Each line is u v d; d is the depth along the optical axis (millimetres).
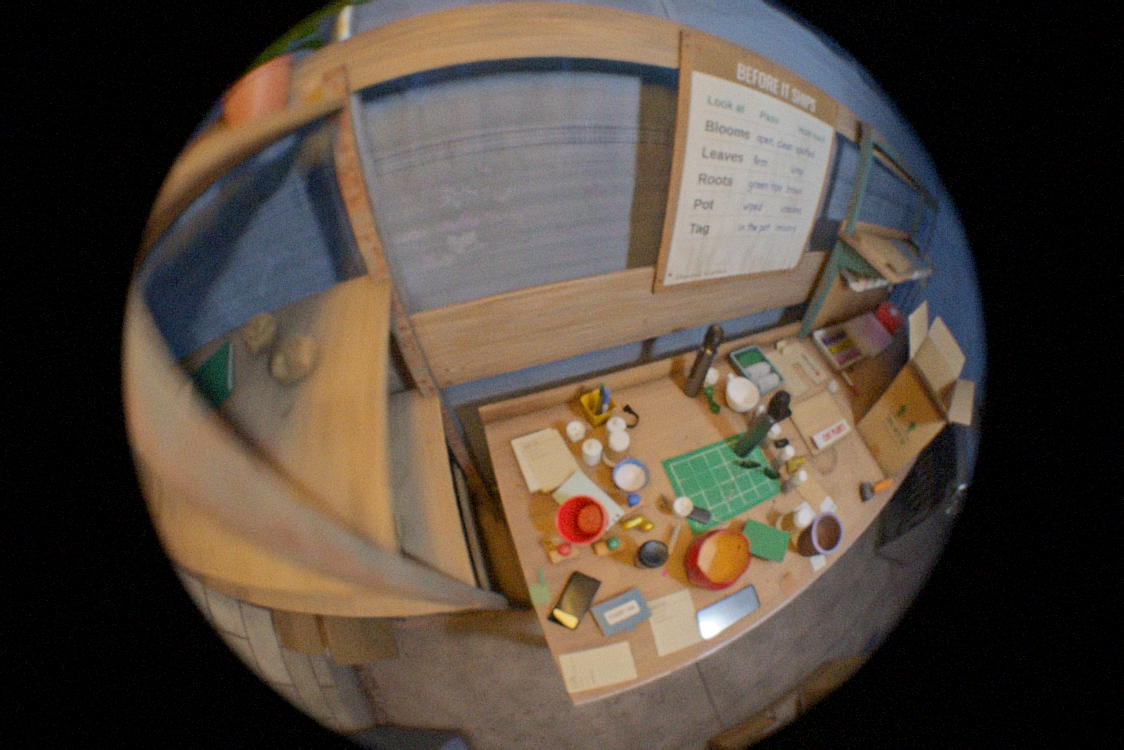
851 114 464
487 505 1309
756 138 536
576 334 856
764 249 804
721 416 926
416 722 753
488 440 899
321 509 259
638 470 798
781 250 826
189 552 162
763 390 932
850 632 812
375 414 336
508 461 858
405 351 631
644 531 704
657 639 539
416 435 681
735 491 767
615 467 778
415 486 604
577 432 858
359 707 667
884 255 675
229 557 192
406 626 1098
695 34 336
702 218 680
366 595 237
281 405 341
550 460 840
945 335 583
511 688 989
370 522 257
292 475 279
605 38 350
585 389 951
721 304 942
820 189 676
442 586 327
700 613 562
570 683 477
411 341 619
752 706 709
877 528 1253
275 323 455
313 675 595
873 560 1107
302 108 165
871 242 728
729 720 681
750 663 939
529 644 1162
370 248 459
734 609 553
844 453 793
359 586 198
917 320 589
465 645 1140
